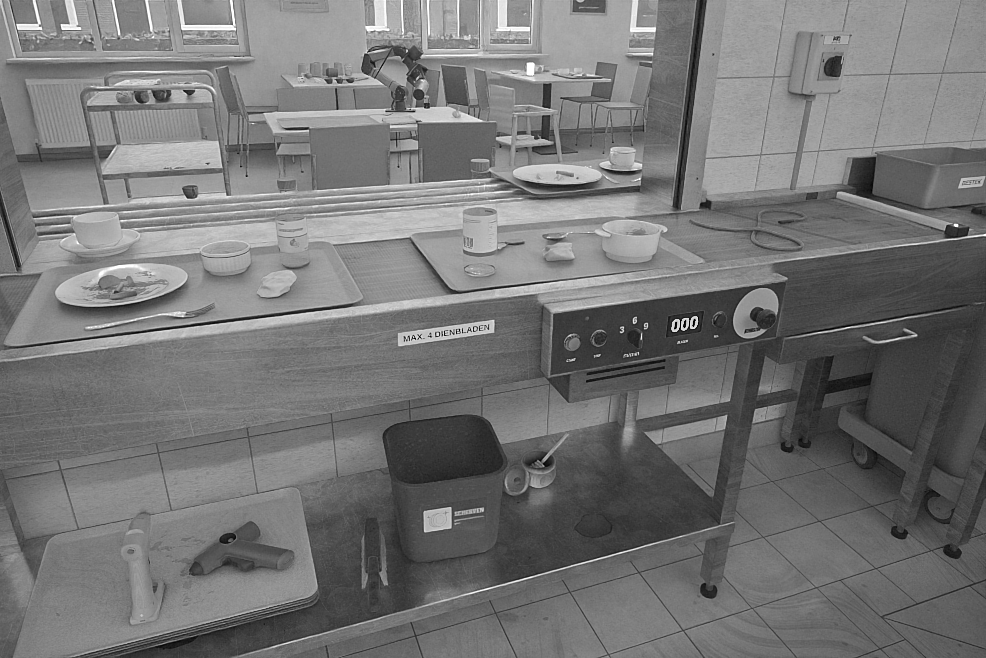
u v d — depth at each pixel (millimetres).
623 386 1578
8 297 1228
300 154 4621
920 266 1538
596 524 1647
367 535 1515
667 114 1820
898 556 1896
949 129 2109
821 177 2007
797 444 2385
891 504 2098
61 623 1327
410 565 1518
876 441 2114
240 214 1757
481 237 1293
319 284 1287
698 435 2250
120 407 1042
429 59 7446
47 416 1010
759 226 1674
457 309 1177
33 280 1305
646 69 7149
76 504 1612
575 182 2043
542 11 7687
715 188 1893
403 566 1515
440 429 1659
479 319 1199
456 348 1206
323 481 1785
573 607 1720
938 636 1655
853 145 2002
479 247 1301
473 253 1308
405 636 1635
